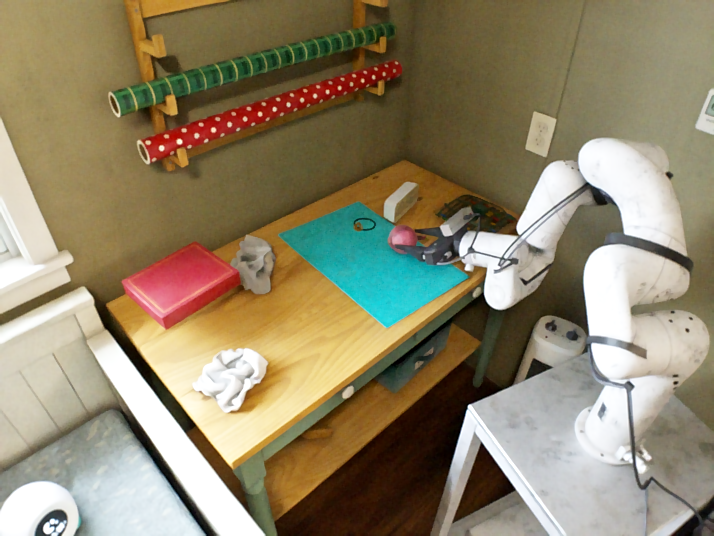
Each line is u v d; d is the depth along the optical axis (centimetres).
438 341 171.5
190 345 109.3
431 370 172.9
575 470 85.8
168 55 101.4
